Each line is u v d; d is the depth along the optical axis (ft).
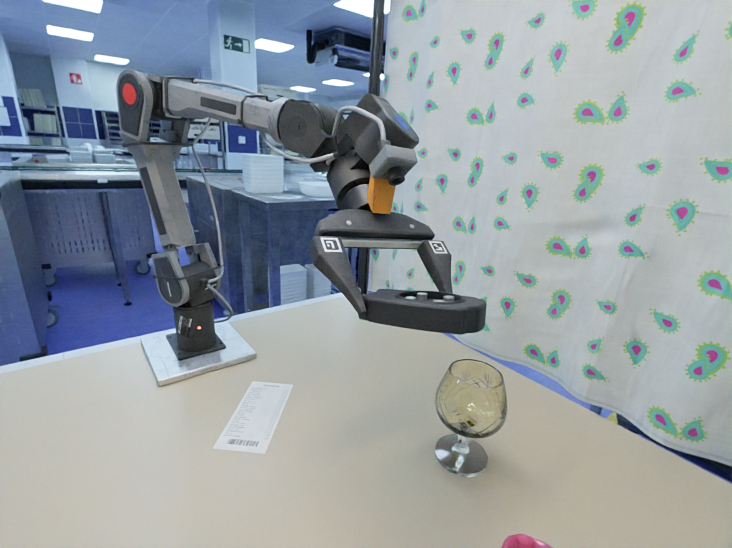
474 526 1.285
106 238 9.702
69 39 21.417
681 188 1.541
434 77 2.378
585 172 1.846
